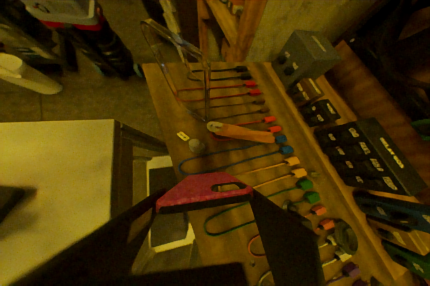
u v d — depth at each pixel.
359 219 0.242
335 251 0.224
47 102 0.972
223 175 0.172
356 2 0.287
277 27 0.302
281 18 0.283
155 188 0.724
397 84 0.228
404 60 0.215
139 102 1.124
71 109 0.991
